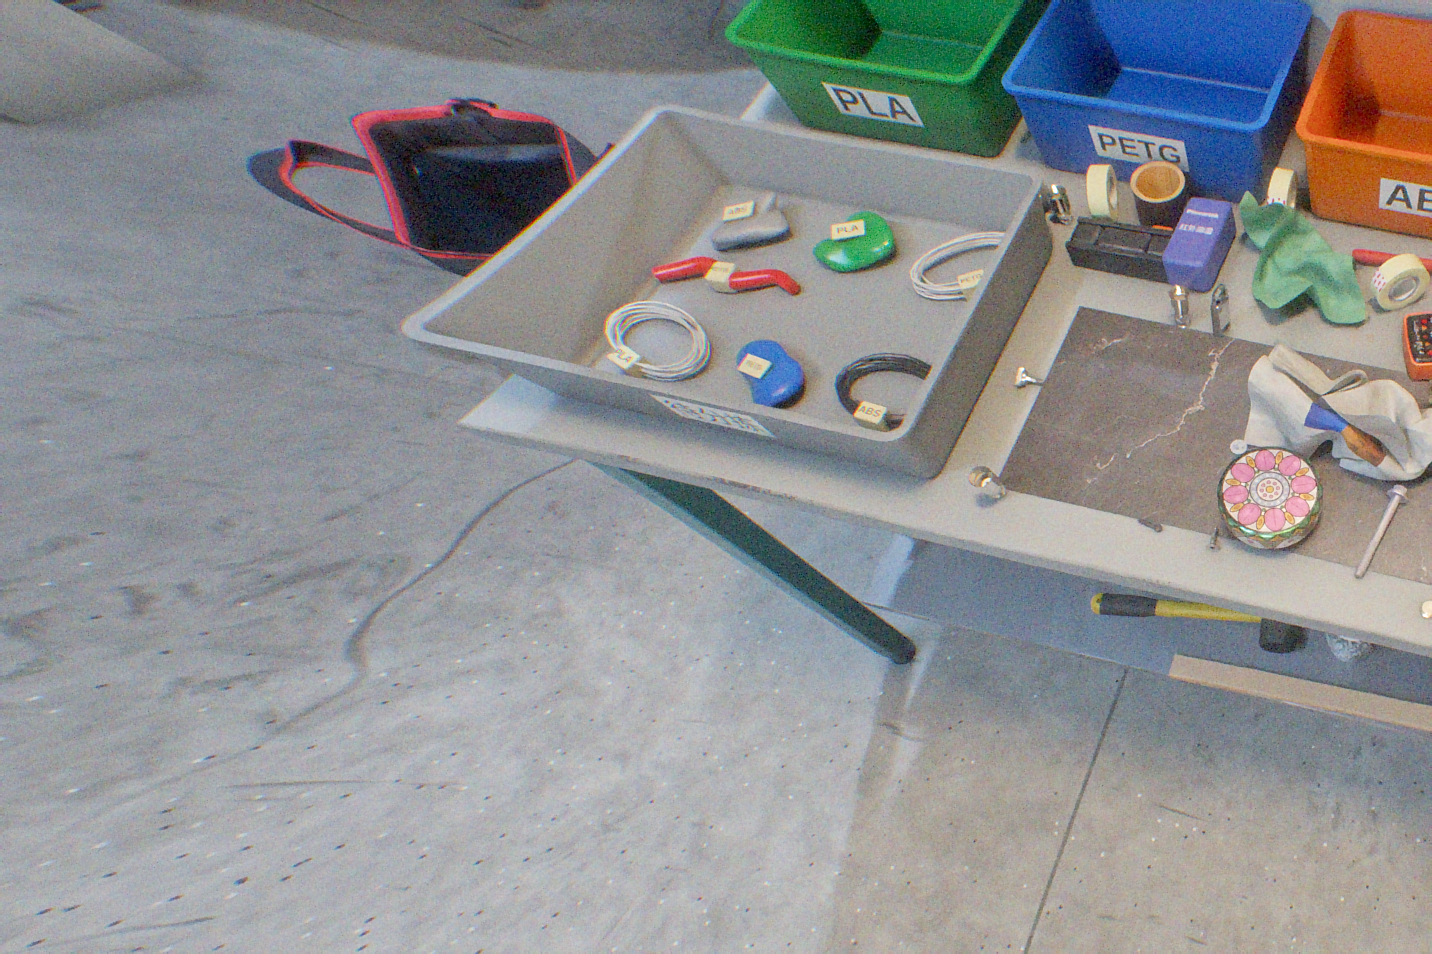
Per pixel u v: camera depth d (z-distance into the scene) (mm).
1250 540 725
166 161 1971
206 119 2024
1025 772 1445
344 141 2033
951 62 1029
